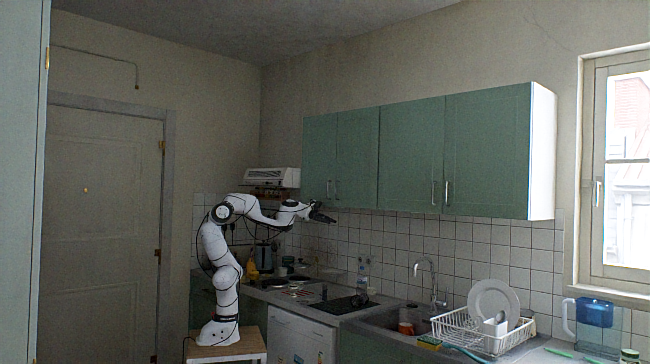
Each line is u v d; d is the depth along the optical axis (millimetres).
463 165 1917
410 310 2333
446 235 2322
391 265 2586
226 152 3443
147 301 3008
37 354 2542
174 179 3135
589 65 1934
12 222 1072
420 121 2092
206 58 3306
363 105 2806
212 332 2110
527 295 2003
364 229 2753
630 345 1708
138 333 2967
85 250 2723
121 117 2868
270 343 2476
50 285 2589
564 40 1931
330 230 2980
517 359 1648
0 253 1055
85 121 2713
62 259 2632
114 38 2828
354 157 2404
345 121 2465
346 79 2928
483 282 1978
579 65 1902
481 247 2175
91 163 2737
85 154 2712
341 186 2471
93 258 2757
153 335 3042
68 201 2648
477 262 2188
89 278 2742
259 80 3665
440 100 2014
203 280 3119
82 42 2694
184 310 3204
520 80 2069
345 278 2860
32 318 1106
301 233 3206
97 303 2773
